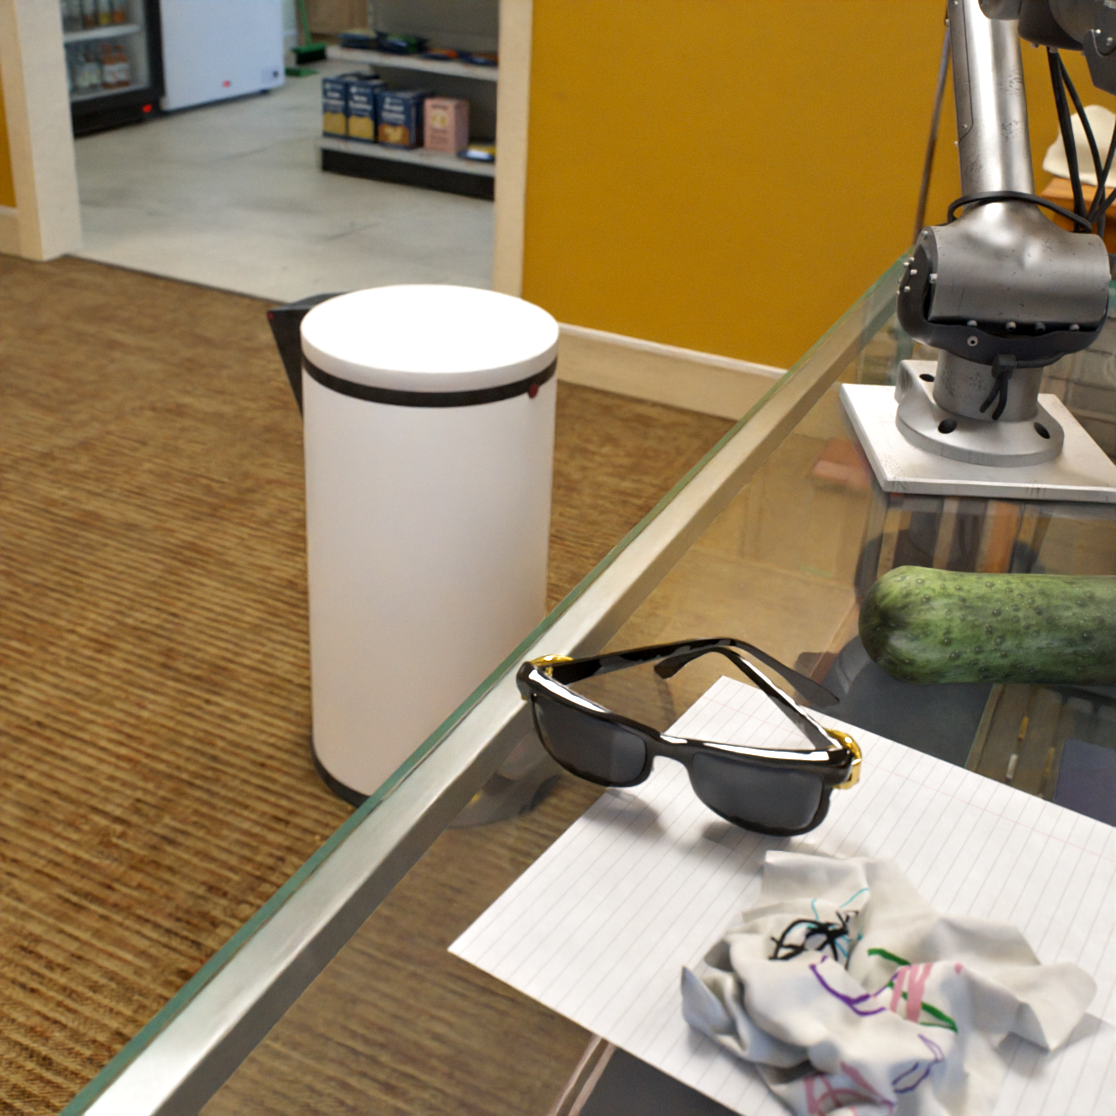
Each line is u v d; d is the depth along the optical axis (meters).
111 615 2.394
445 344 1.741
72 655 2.276
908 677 0.625
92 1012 1.606
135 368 3.449
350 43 5.332
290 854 1.867
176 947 1.705
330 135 5.386
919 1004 0.441
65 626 2.355
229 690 2.208
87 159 5.441
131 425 3.131
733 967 0.437
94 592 2.461
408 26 5.481
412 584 1.802
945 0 2.813
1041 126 2.816
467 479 1.753
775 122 3.058
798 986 0.427
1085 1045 0.450
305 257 4.387
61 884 1.794
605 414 3.332
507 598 1.866
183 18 6.166
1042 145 2.827
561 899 0.499
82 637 2.326
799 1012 0.424
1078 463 0.857
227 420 3.184
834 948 0.453
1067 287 0.821
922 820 0.550
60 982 1.645
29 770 2.001
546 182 3.363
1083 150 2.438
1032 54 2.776
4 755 2.029
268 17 6.701
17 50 3.960
